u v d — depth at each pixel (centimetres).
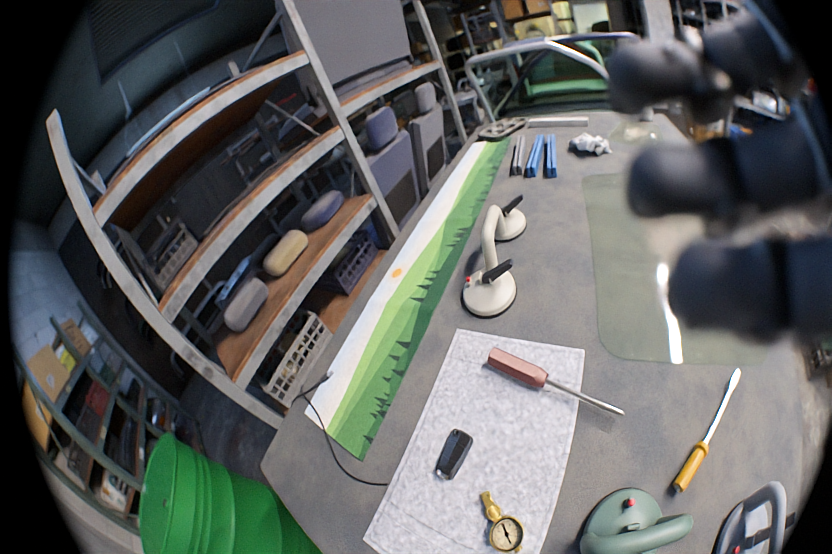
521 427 32.5
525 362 36.2
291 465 41.0
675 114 232.2
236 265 347.1
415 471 33.8
